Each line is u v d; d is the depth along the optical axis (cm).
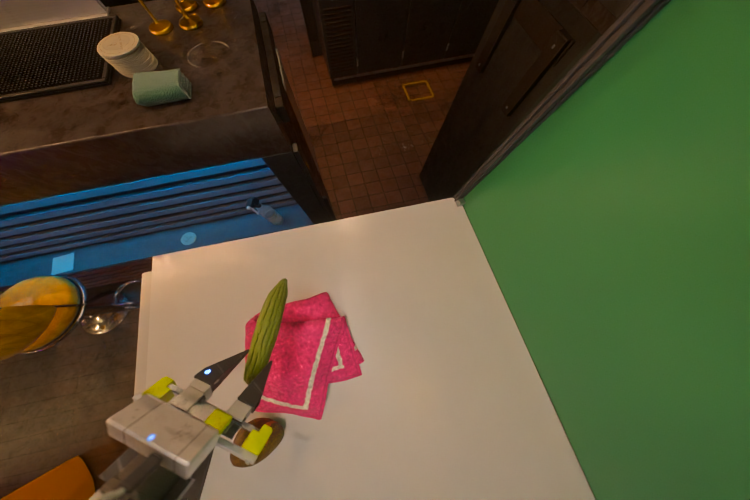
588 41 45.0
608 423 28.3
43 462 109.8
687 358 19.4
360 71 174.3
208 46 42.6
